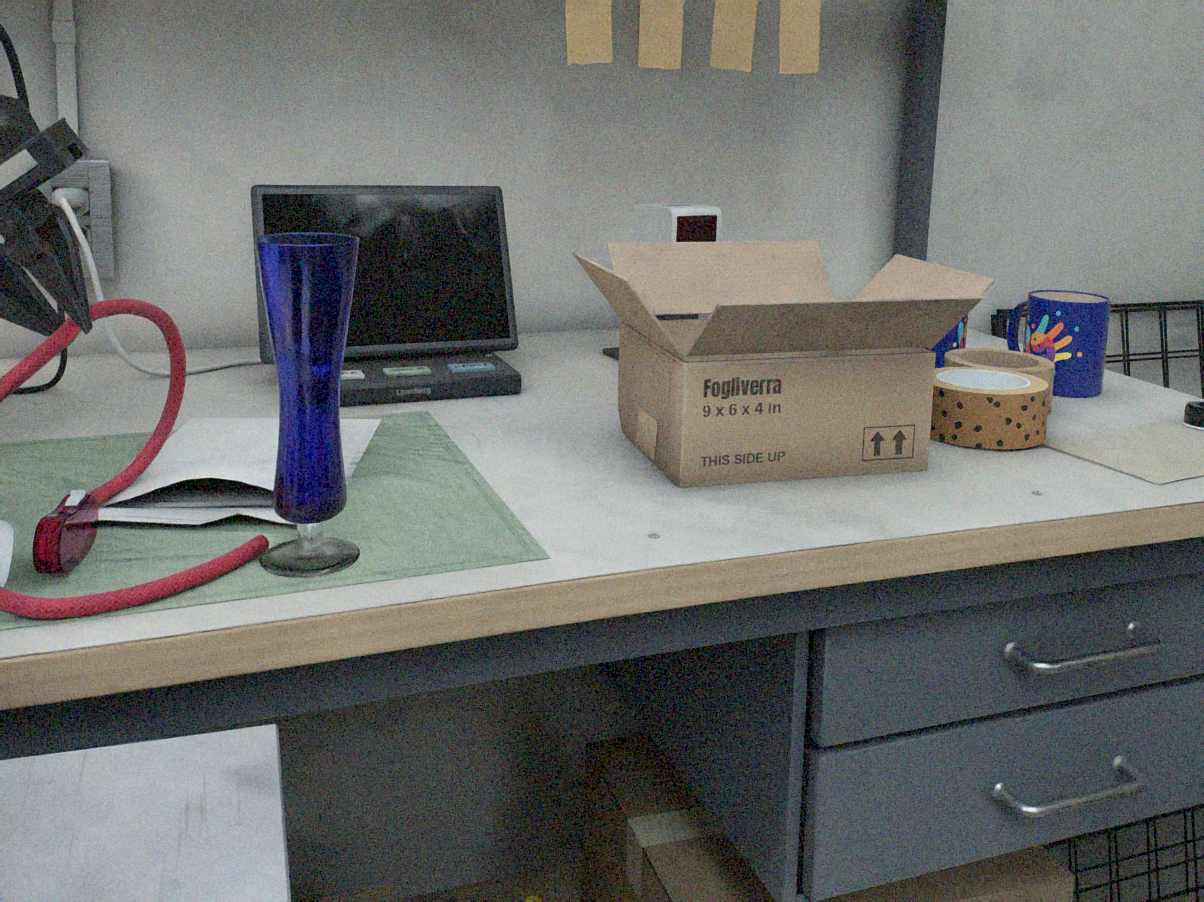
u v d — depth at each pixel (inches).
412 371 45.55
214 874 20.64
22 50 48.76
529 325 58.76
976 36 65.70
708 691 42.29
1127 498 36.68
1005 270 69.10
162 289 52.20
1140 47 69.99
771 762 38.09
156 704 27.41
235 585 28.27
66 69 48.99
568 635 31.06
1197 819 81.10
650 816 49.71
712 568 30.61
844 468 37.67
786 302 33.48
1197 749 42.61
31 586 27.95
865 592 34.42
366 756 59.33
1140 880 74.53
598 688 63.61
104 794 22.83
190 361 50.52
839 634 35.99
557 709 62.89
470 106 55.86
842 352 43.57
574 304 59.47
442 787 61.14
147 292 51.99
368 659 29.12
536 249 58.24
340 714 58.46
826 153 63.44
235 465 34.38
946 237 67.21
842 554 32.06
